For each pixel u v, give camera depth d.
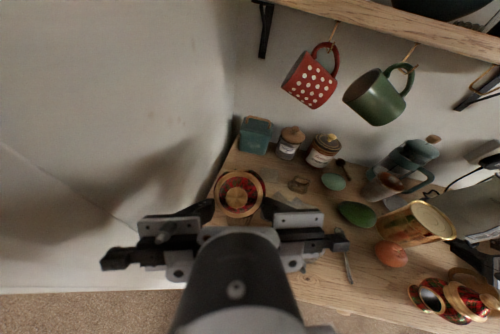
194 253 0.107
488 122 0.442
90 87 0.116
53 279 0.118
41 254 0.102
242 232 0.088
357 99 0.301
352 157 0.627
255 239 0.085
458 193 0.440
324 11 0.193
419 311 0.329
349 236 0.415
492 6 0.292
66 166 0.114
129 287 0.221
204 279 0.062
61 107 0.103
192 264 0.090
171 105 0.214
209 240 0.089
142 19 0.141
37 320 0.742
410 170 0.480
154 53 0.163
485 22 0.308
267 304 0.051
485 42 0.188
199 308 0.051
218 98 0.385
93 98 0.119
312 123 0.544
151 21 0.150
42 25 0.086
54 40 0.092
